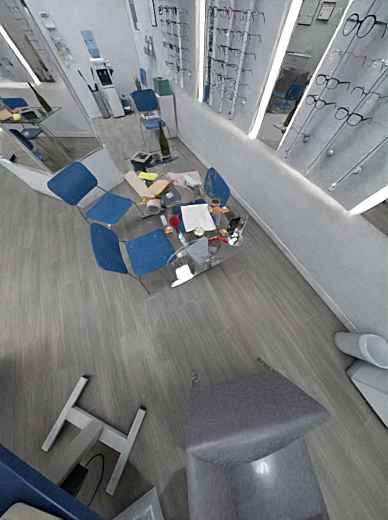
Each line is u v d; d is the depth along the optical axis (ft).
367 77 1.907
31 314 4.274
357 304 3.721
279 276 5.065
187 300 4.627
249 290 4.815
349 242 3.298
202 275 5.032
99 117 11.197
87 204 6.453
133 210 6.373
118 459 2.941
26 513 1.288
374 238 2.835
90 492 2.708
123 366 3.751
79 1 7.021
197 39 4.320
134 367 3.749
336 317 4.435
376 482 2.820
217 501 1.480
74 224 5.958
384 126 1.835
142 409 3.221
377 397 2.981
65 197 3.694
